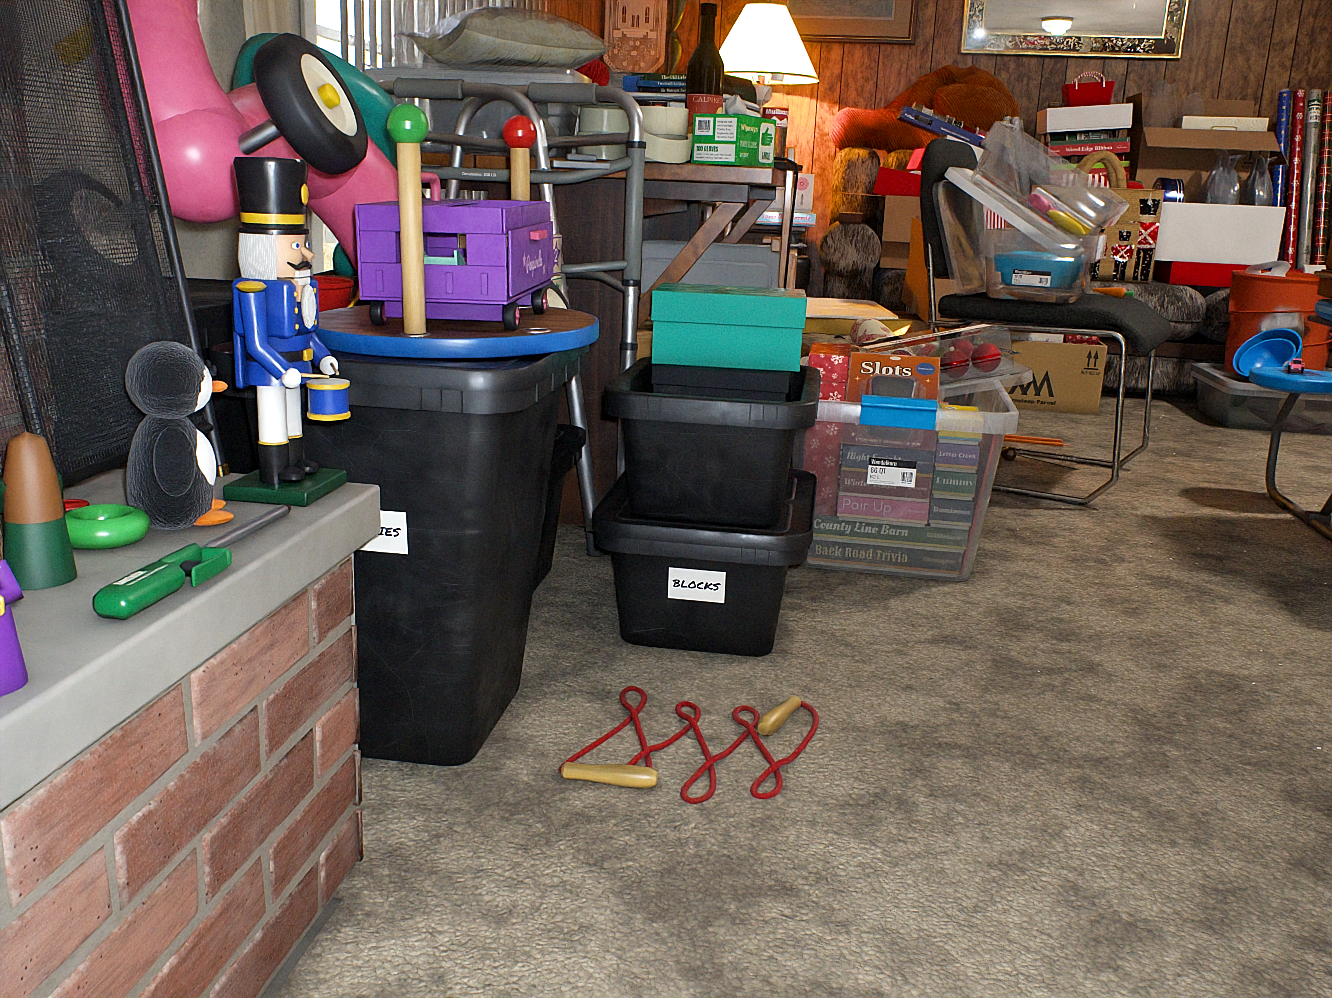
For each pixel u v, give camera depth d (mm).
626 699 1627
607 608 1970
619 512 1796
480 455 1275
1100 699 1695
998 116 4759
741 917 1150
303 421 1290
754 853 1262
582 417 2186
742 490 1734
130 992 812
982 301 2819
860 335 2723
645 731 1533
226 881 931
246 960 979
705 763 1432
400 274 1322
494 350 1316
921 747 1523
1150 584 2222
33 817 689
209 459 971
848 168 4894
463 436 1266
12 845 672
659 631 1802
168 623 779
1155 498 2879
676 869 1226
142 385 927
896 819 1345
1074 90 4517
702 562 1751
